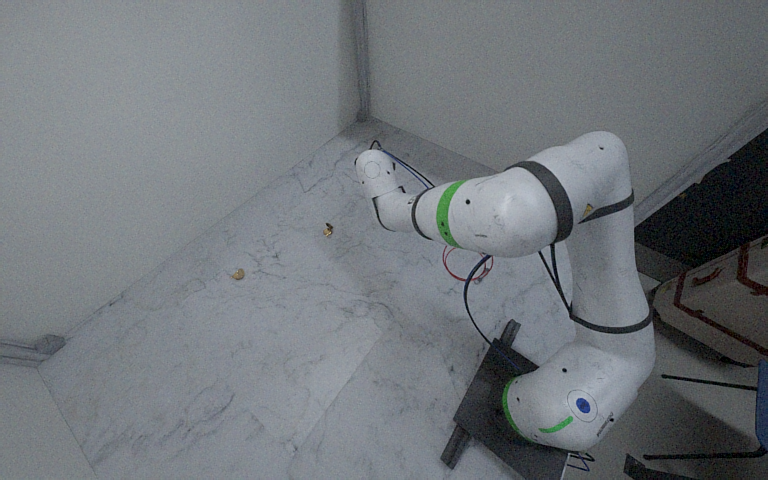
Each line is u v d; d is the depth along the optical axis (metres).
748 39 0.582
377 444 0.659
